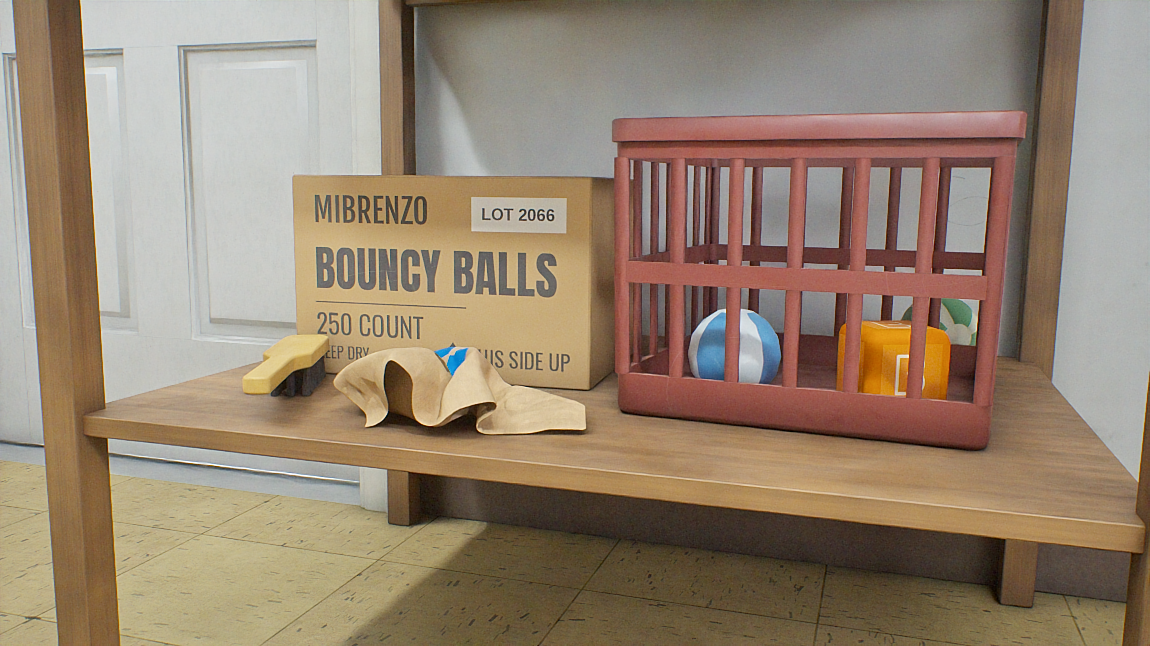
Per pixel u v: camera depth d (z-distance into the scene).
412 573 1.316
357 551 1.394
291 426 0.832
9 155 1.835
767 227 1.326
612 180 1.041
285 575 1.305
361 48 1.461
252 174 1.675
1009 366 1.156
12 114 1.828
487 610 1.204
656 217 0.962
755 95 1.307
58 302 0.843
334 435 0.803
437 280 1.013
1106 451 0.779
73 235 0.844
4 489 1.658
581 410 0.839
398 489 1.492
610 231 1.044
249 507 1.579
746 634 1.146
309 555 1.377
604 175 1.388
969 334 1.077
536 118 1.408
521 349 0.999
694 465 0.727
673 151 0.832
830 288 0.796
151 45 1.701
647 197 1.373
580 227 0.965
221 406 0.904
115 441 1.849
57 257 0.837
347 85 1.591
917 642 1.130
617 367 0.883
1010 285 1.240
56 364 0.854
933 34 1.228
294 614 1.187
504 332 1.002
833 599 1.247
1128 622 0.632
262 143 1.660
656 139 0.831
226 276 1.720
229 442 0.818
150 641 1.113
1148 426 0.612
